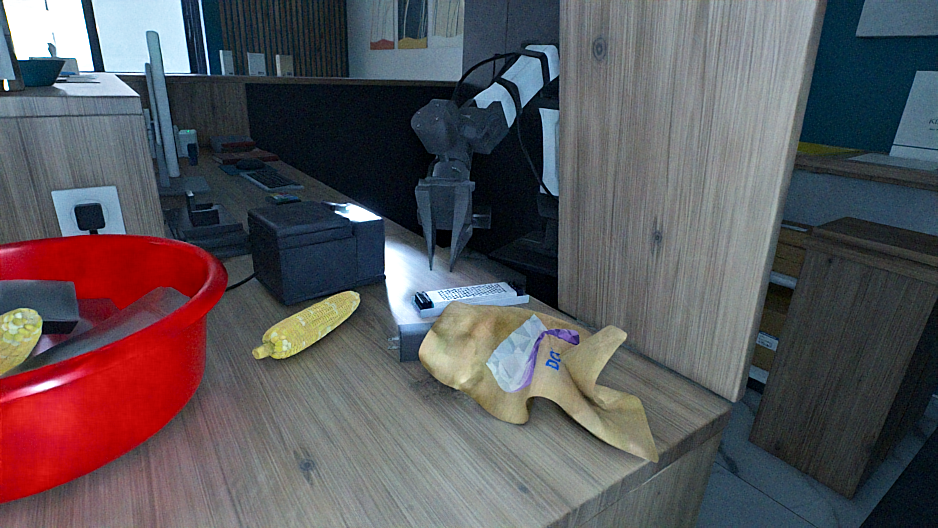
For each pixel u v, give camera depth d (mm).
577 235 725
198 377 549
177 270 642
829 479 1433
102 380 415
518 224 2778
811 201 1950
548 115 972
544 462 491
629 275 666
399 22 4314
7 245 610
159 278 658
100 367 389
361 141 2741
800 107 445
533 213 2660
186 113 2196
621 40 566
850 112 1809
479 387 564
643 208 613
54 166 738
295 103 2478
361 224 825
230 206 1332
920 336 1203
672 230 588
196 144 1857
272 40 4839
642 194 608
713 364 598
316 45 5087
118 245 655
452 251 716
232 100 2285
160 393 477
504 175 2803
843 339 1343
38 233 752
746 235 515
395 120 2818
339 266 821
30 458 396
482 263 3059
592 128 641
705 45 490
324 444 503
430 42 3989
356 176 2790
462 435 523
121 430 447
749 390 1891
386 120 2787
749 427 1685
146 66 1253
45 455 403
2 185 710
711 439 580
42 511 412
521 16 2475
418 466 480
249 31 4701
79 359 383
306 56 5066
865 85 1758
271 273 795
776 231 500
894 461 1548
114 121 763
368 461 483
